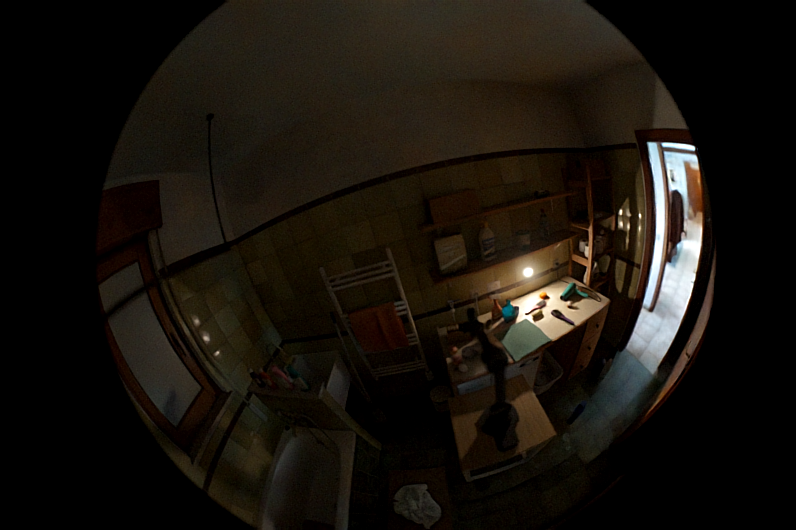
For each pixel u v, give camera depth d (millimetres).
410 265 1361
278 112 814
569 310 1056
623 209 897
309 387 876
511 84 990
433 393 1444
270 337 1371
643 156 463
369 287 1395
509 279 1431
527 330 1088
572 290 1161
